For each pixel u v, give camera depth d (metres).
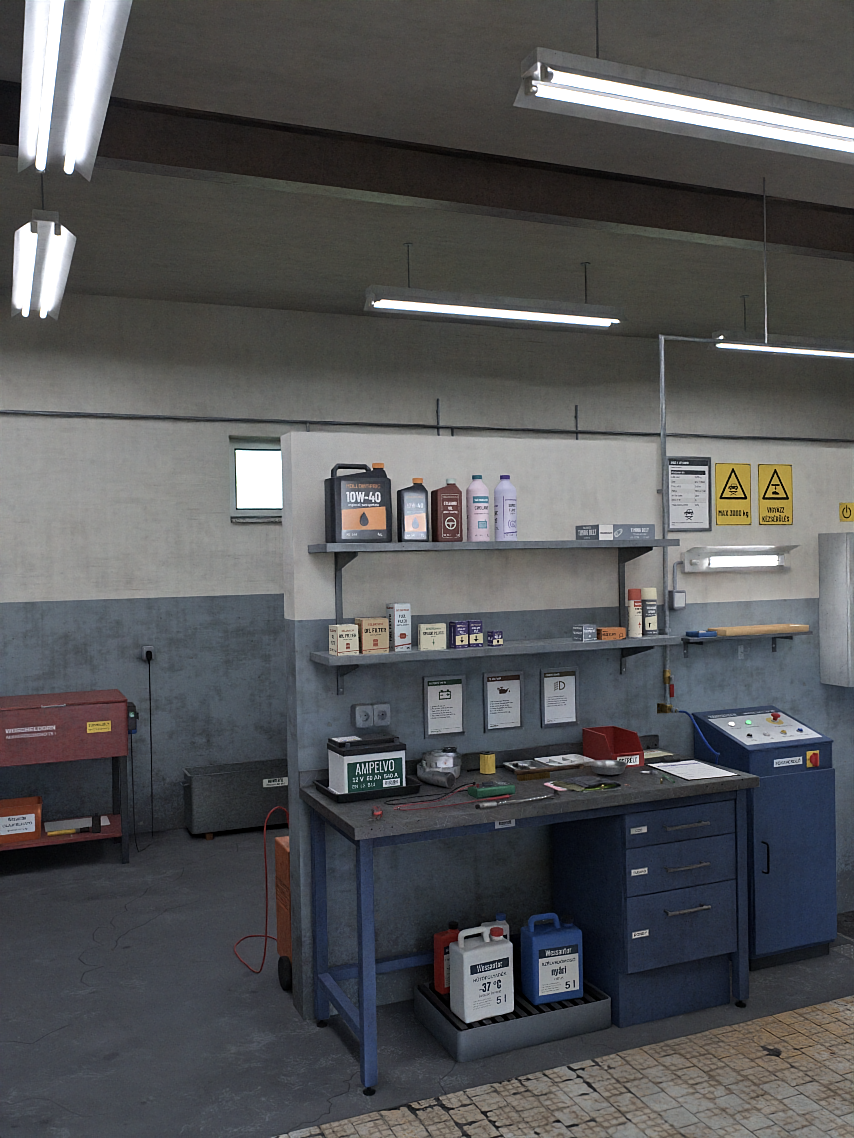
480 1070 3.417
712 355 8.195
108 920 4.921
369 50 3.360
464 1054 3.472
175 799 6.574
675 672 4.452
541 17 3.175
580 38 3.309
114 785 6.258
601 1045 3.575
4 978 4.254
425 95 3.696
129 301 6.437
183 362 6.571
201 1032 3.732
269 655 6.806
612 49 3.385
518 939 4.066
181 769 6.588
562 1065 3.440
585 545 3.977
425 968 4.003
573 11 3.143
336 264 5.797
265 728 6.800
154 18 3.137
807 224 4.969
